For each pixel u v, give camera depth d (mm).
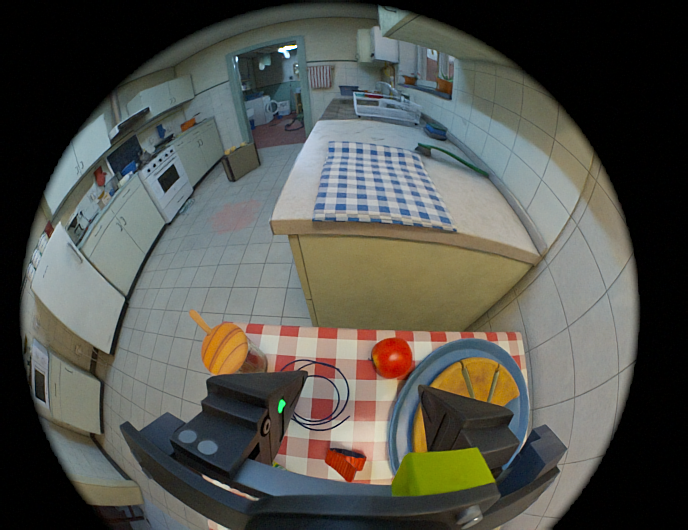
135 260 1382
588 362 126
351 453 286
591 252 112
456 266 395
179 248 1603
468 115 383
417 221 305
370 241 366
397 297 533
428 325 680
